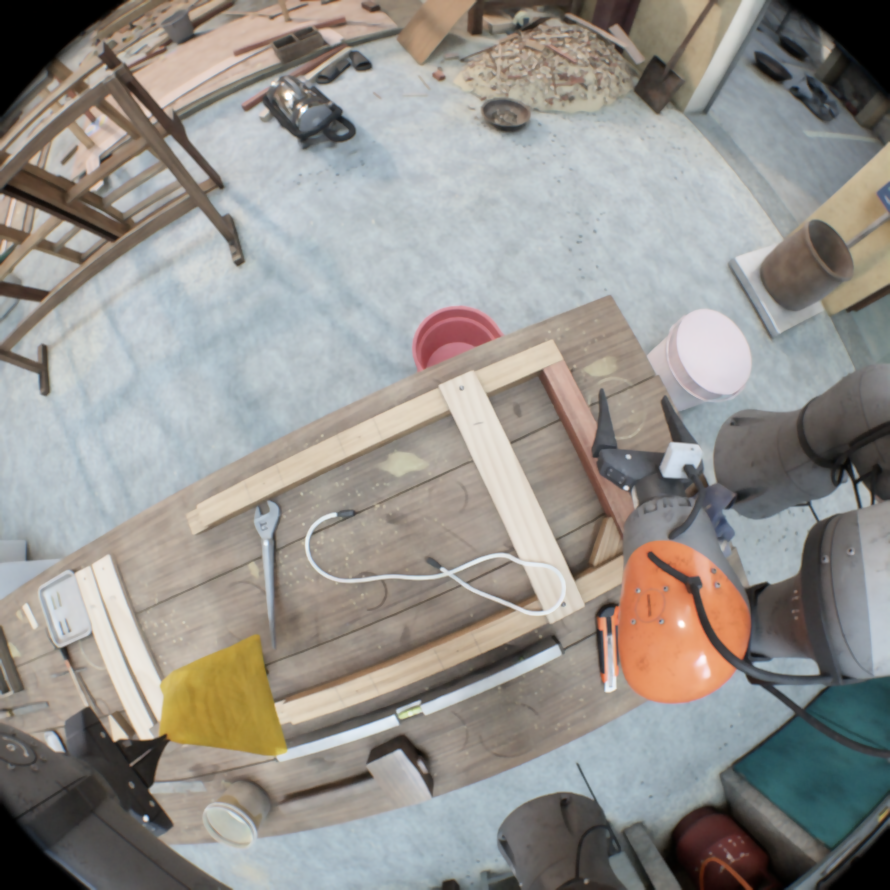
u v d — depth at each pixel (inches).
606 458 18.10
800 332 62.58
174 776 26.39
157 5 83.83
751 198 66.45
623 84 67.09
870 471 15.79
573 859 19.92
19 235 42.19
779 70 73.29
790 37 77.05
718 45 47.84
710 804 51.99
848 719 43.07
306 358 61.52
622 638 13.52
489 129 67.53
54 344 62.62
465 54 71.27
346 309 62.49
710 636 9.41
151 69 71.67
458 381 28.11
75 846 3.11
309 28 66.40
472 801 53.09
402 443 30.00
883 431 13.51
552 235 64.23
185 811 25.87
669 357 50.89
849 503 58.57
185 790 26.09
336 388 60.91
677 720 54.48
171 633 28.14
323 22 68.21
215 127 68.95
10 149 75.48
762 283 60.32
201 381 61.19
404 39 70.65
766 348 62.03
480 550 29.08
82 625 27.93
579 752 54.09
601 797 52.91
